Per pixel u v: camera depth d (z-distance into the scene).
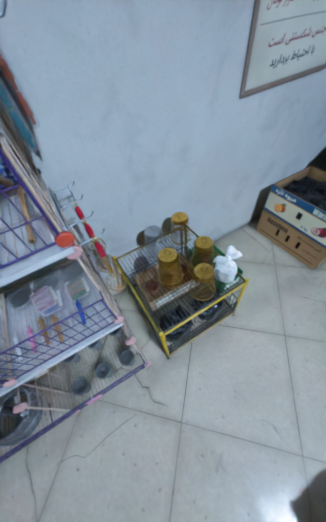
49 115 0.546
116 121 0.636
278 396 0.848
